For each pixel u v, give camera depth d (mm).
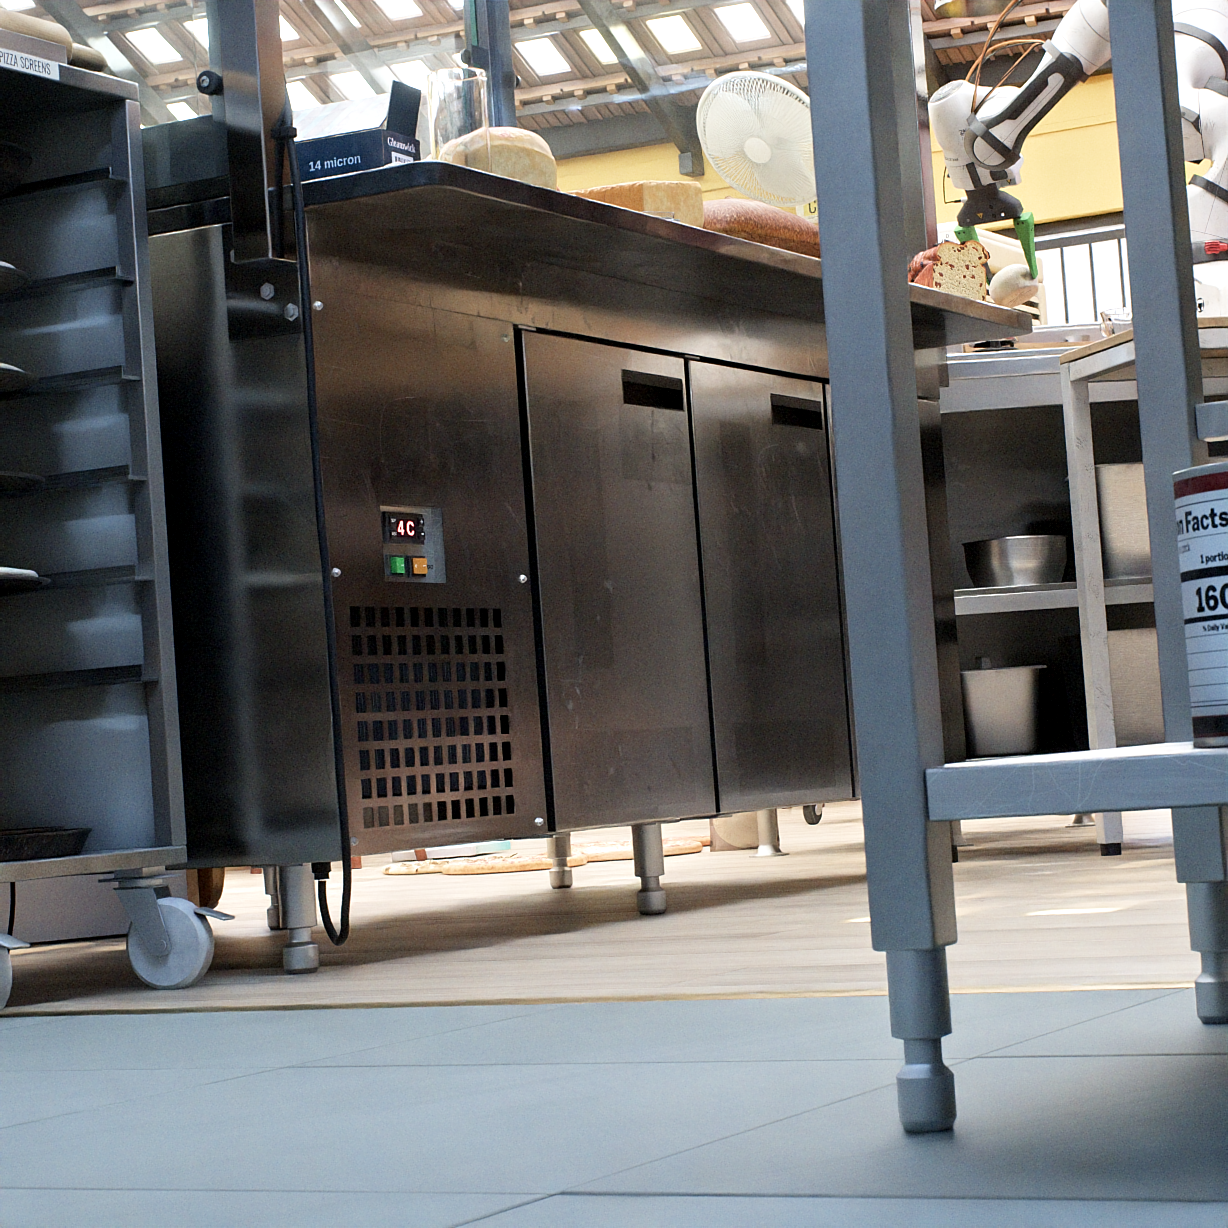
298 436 3307
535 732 3658
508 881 5577
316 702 3293
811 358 4457
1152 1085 1807
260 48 3275
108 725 3352
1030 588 5065
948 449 5649
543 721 3695
